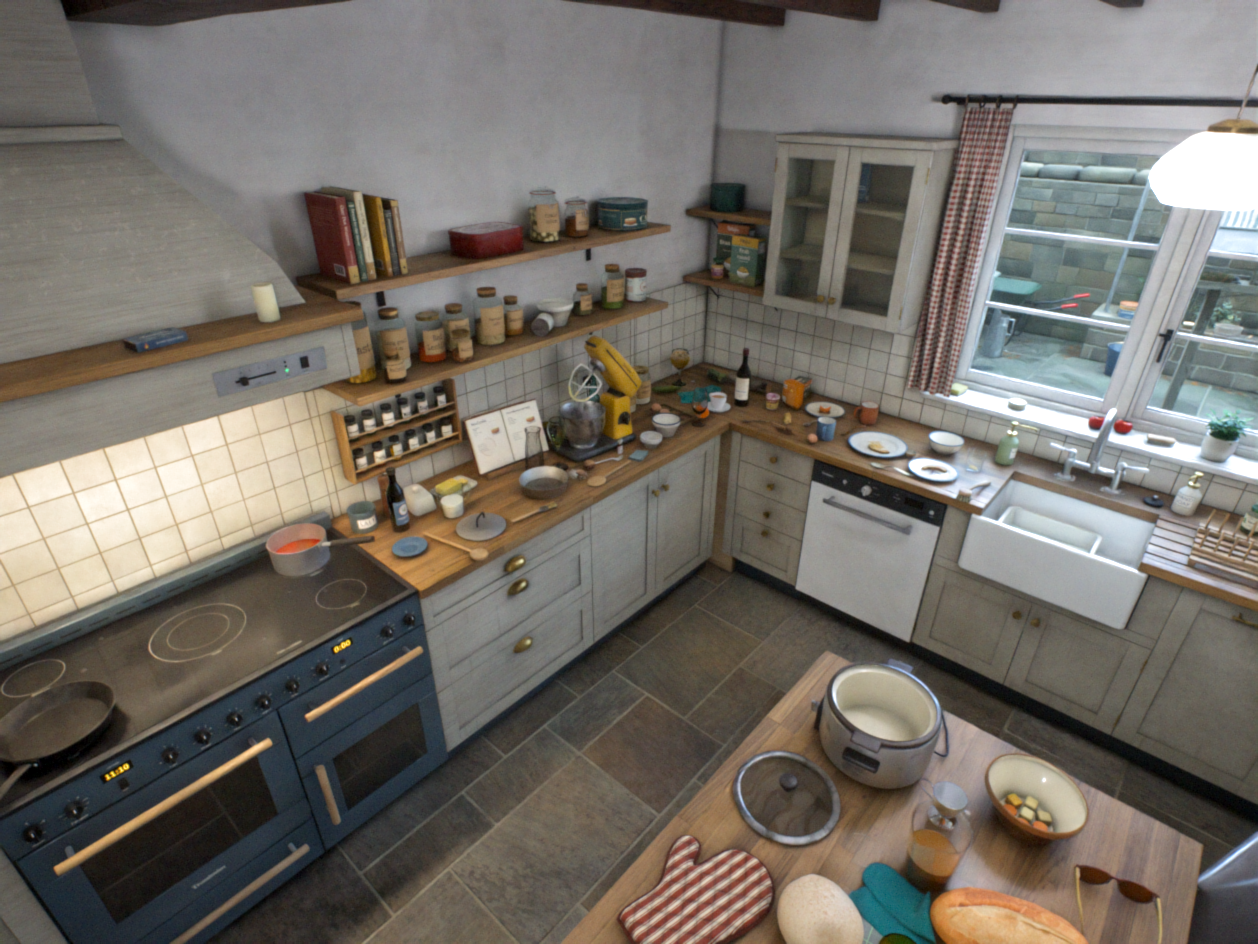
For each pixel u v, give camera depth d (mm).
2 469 1429
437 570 2335
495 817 2533
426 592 2261
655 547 3295
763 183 3500
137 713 1786
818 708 1702
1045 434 3038
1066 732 2891
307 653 2006
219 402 1705
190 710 1801
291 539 2402
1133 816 1558
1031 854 1479
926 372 3213
